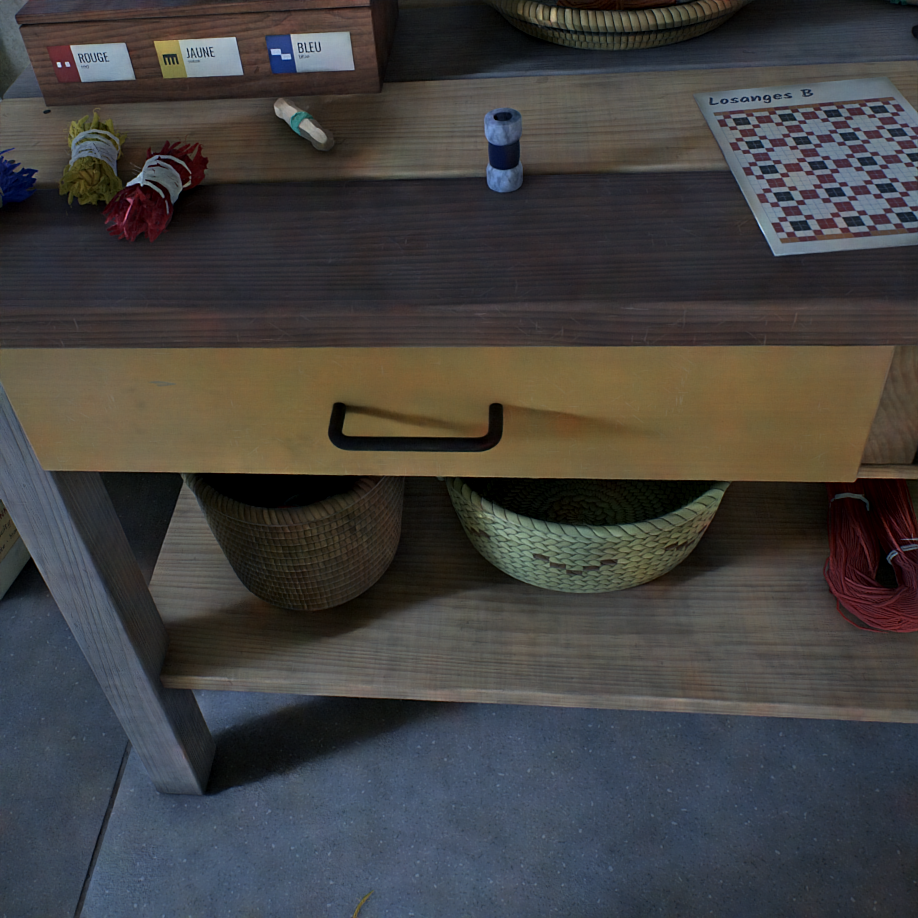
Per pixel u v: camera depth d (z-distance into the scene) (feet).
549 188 2.285
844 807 3.571
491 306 1.985
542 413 2.240
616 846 3.546
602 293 1.977
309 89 2.742
